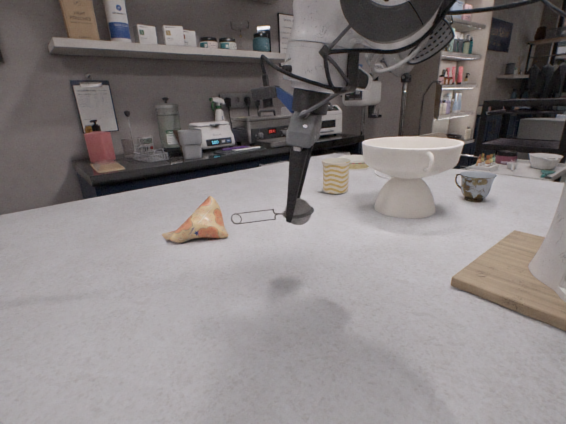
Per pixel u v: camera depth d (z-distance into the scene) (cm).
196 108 185.2
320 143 182.5
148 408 31.4
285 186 110.3
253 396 32.3
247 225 76.9
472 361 35.4
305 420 29.6
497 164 156.1
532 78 472.3
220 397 32.3
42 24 135.3
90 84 148.7
